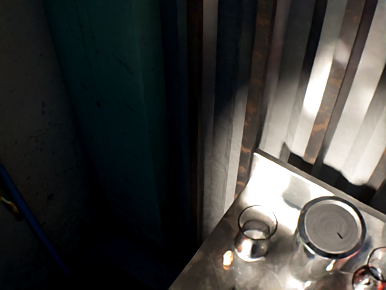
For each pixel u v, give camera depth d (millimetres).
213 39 736
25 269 1238
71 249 1438
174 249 1537
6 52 820
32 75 920
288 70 692
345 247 553
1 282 1150
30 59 891
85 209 1402
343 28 525
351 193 761
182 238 1481
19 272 1215
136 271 1506
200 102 833
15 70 867
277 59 682
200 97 821
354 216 582
